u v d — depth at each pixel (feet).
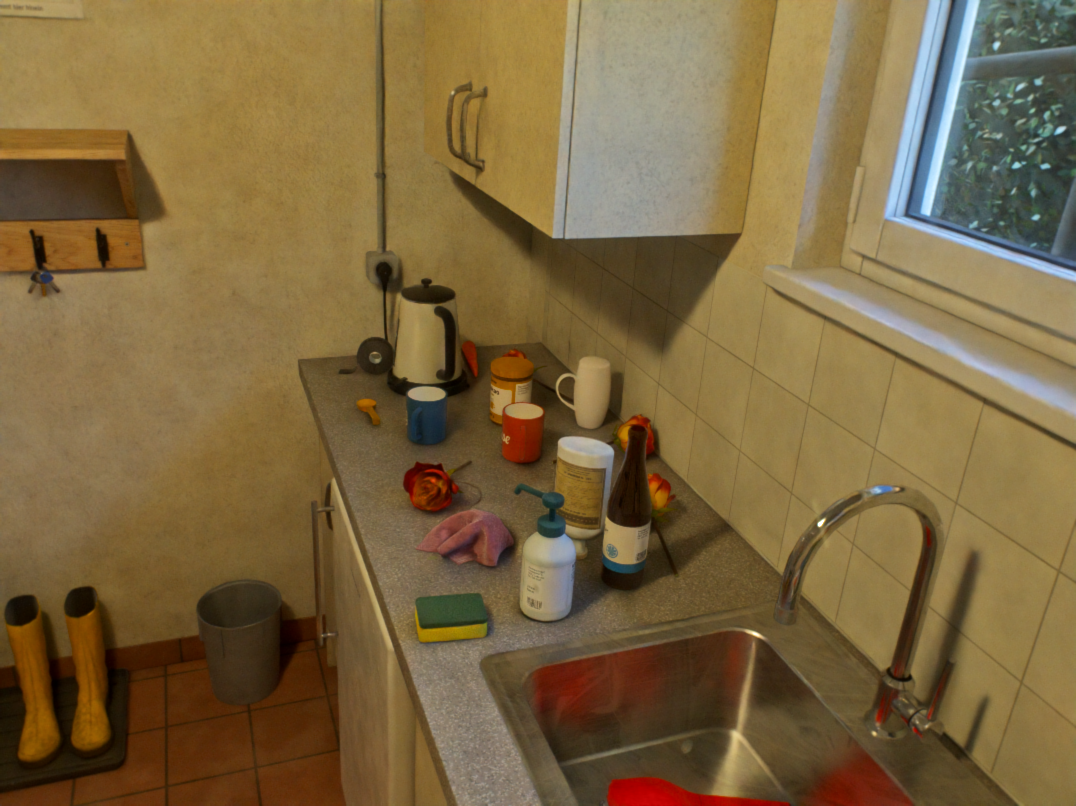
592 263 6.786
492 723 3.746
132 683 8.090
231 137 6.801
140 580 7.941
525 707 3.830
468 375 7.135
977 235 3.886
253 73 6.683
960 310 3.945
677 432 5.798
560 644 4.208
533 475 5.706
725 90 4.570
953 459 3.678
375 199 7.345
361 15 6.778
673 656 4.337
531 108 4.675
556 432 6.290
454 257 7.765
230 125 6.767
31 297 6.763
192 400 7.476
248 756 7.407
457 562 4.776
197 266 7.078
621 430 5.933
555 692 4.159
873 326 3.908
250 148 6.876
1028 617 3.406
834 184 4.461
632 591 4.642
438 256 7.713
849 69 4.240
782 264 4.631
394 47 6.944
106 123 6.487
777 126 4.570
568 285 7.253
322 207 7.227
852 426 4.232
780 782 4.264
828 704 3.955
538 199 4.696
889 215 4.234
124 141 6.056
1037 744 3.420
